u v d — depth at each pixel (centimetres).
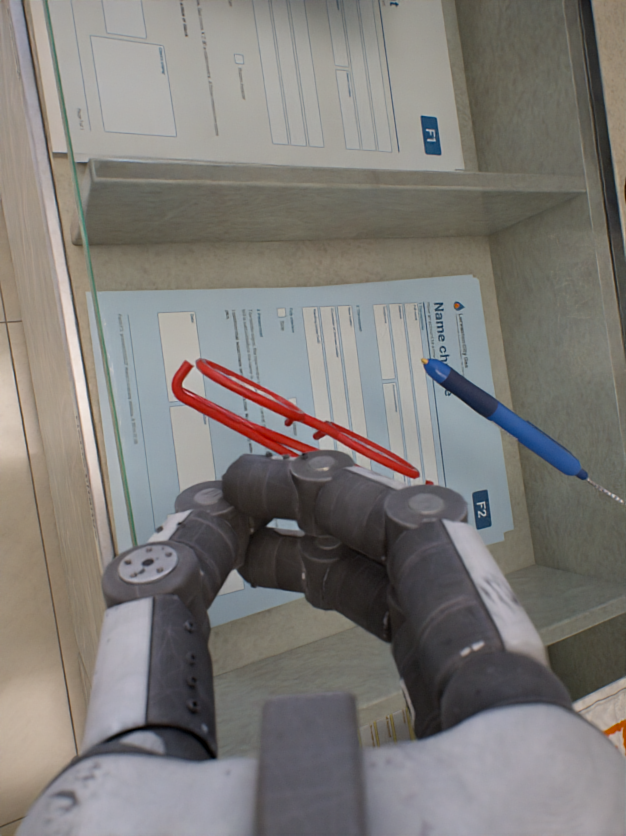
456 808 8.9
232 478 20.4
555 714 10.2
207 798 9.3
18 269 81.0
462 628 12.7
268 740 8.6
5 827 99.4
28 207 53.0
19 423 102.7
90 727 13.3
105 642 15.5
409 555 15.5
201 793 9.4
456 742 10.0
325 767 8.1
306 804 7.7
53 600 103.9
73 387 37.0
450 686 12.1
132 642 14.9
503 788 9.3
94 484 37.0
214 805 9.1
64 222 36.9
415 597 14.4
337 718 8.8
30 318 74.2
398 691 34.2
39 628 102.7
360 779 8.0
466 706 11.4
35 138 36.4
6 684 100.3
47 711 102.8
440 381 33.9
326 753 8.3
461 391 34.2
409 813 8.6
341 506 18.4
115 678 14.0
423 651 13.3
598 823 8.9
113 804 9.7
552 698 11.2
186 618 16.0
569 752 9.6
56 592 104.1
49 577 103.7
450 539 15.4
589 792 9.2
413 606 14.4
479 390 34.6
